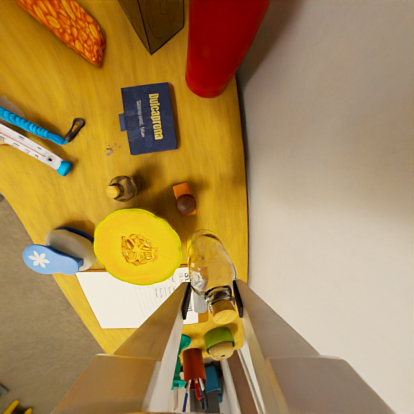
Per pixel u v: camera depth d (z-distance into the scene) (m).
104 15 0.187
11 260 1.050
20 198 0.234
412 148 0.078
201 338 0.429
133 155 0.247
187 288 0.103
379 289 0.099
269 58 0.166
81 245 0.240
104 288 0.314
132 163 0.255
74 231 0.261
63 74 0.196
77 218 0.264
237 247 0.341
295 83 0.139
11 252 1.031
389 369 0.109
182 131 0.253
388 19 0.087
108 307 0.332
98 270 0.300
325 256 0.147
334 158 0.120
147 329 0.059
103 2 0.185
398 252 0.088
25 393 1.504
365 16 0.093
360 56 0.093
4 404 1.485
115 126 0.231
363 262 0.106
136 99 0.209
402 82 0.081
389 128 0.084
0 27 0.182
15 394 1.479
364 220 0.102
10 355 1.326
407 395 0.107
